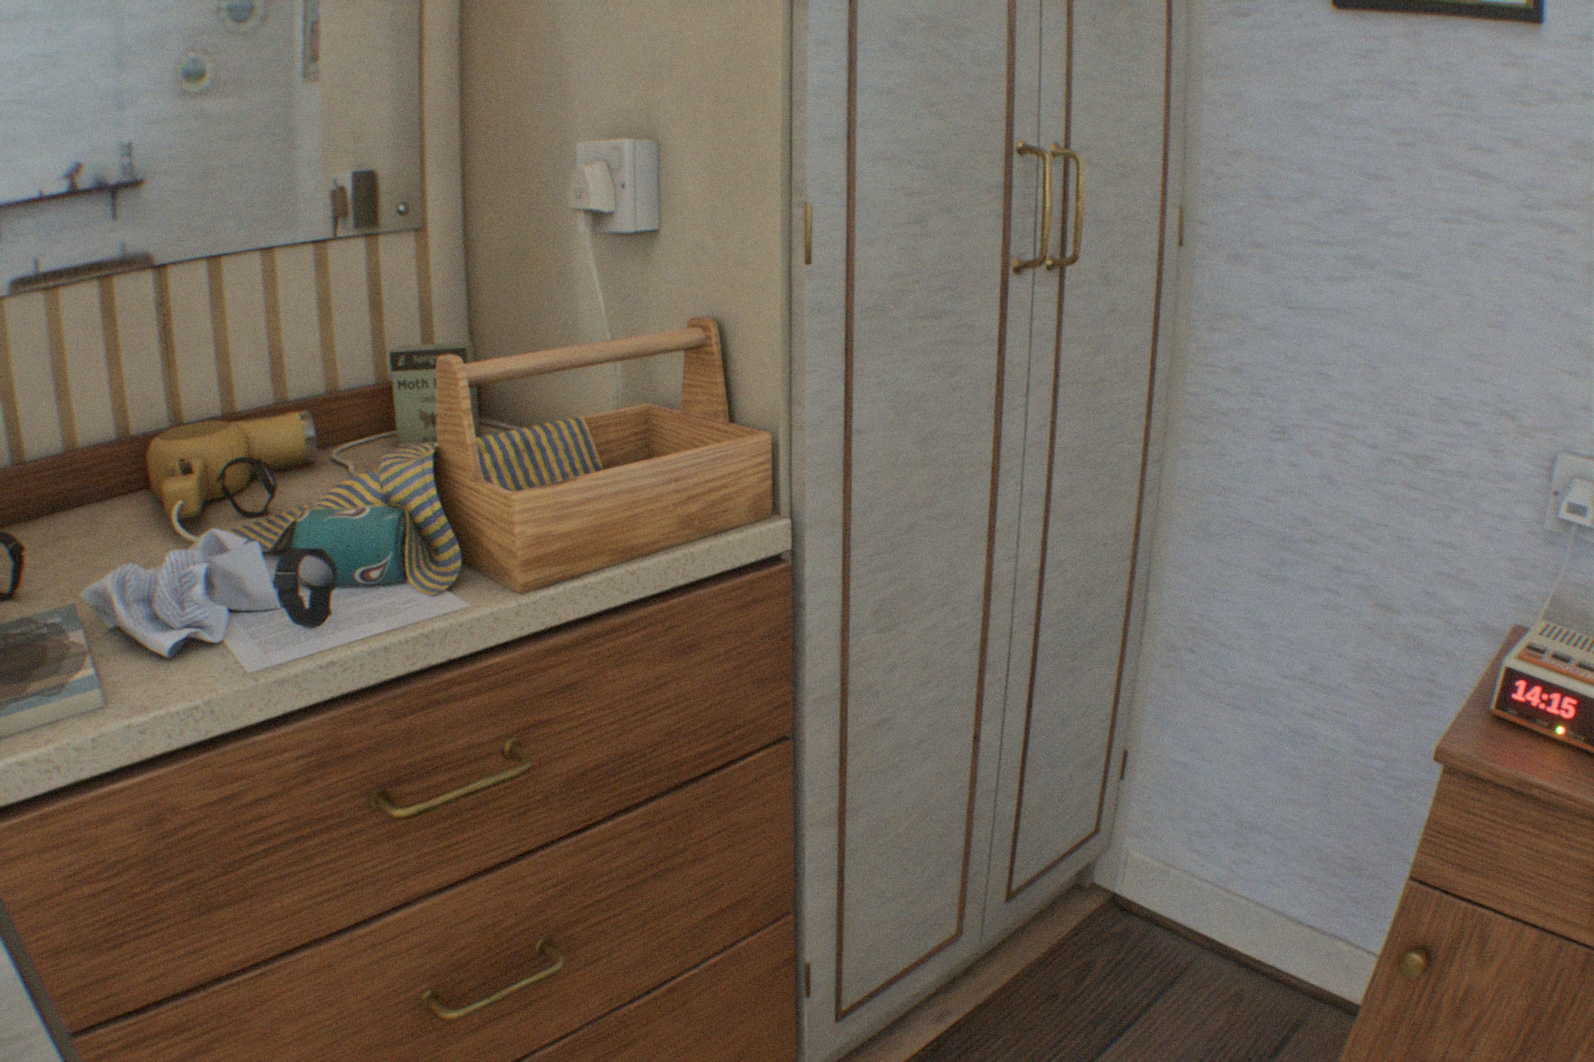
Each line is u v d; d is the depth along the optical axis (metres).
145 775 0.570
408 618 0.710
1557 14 0.847
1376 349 1.120
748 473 0.886
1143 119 1.139
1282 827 1.356
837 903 1.109
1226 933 1.442
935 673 1.121
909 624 1.066
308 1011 0.688
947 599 1.101
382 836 0.706
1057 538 1.223
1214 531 1.338
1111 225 1.143
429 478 0.771
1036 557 1.201
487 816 0.768
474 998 0.798
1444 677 1.145
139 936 0.580
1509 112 0.922
